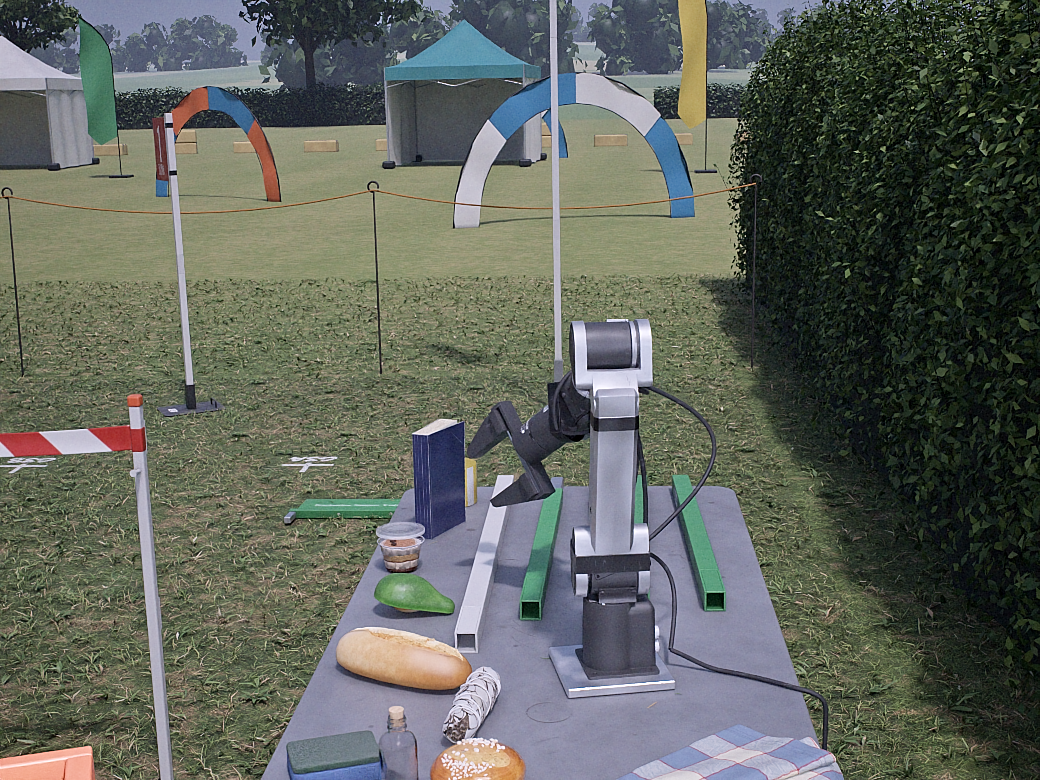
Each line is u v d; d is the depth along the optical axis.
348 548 4.492
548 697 1.636
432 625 1.868
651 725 1.558
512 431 1.913
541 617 1.878
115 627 3.853
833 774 1.440
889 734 3.115
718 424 6.065
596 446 1.579
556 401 1.822
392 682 1.668
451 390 6.899
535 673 1.705
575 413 1.814
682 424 6.086
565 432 1.835
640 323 1.583
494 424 1.926
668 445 5.727
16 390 7.078
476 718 1.520
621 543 1.637
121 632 3.815
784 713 1.581
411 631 1.849
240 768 3.020
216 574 4.270
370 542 4.549
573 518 2.329
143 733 3.198
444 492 2.254
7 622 3.907
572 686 1.636
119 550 4.521
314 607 3.974
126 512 4.942
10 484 5.283
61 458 5.723
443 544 2.207
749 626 1.841
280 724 3.230
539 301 9.761
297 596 4.046
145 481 2.659
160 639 2.740
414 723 1.575
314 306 9.751
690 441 5.785
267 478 5.322
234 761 3.053
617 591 1.649
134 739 3.169
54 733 3.184
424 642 1.669
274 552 4.468
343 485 5.232
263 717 3.268
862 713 3.223
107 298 10.372
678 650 1.767
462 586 2.015
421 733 1.550
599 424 1.562
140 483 2.658
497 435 1.932
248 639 3.747
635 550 1.644
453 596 1.975
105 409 6.632
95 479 5.389
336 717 1.595
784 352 7.646
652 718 1.575
